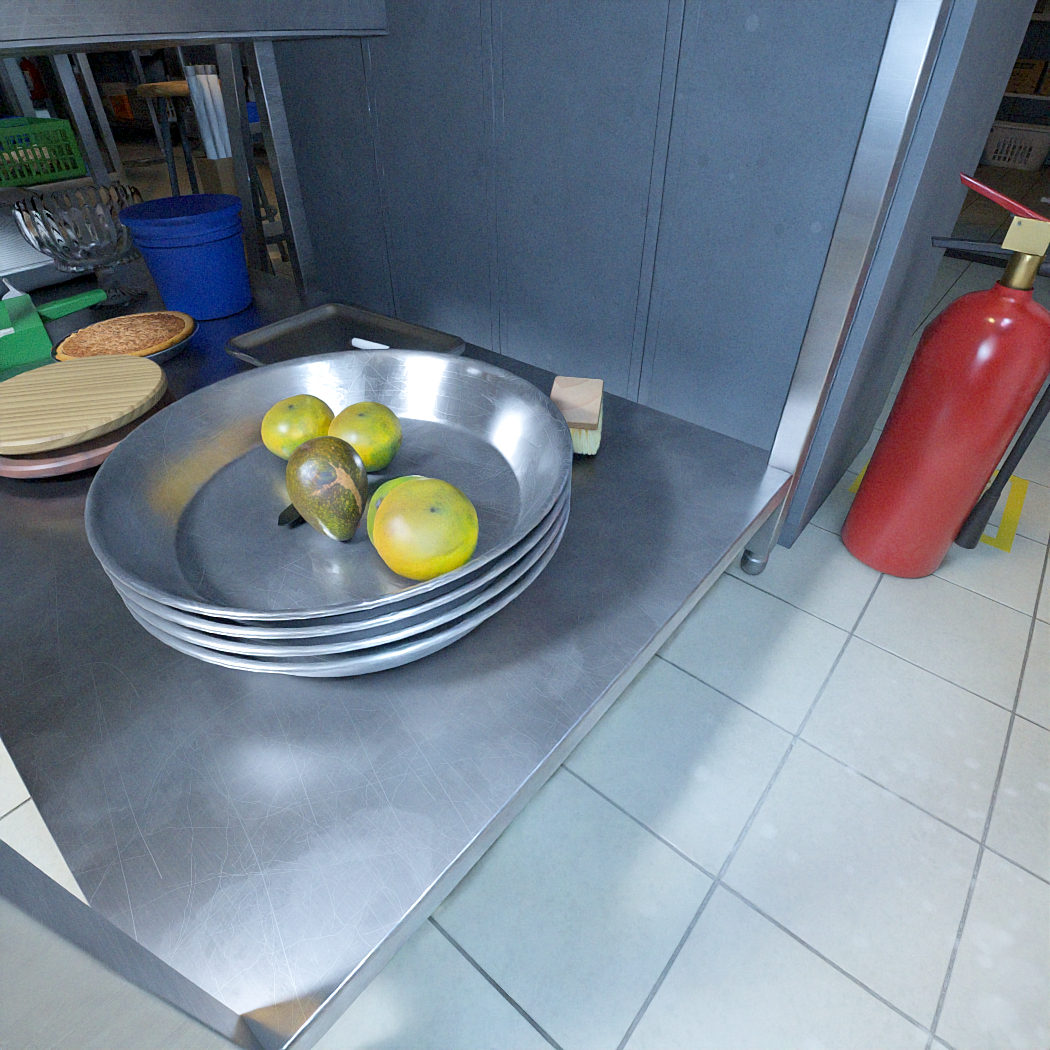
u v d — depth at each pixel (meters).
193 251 1.088
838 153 0.635
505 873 0.572
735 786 0.639
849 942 0.522
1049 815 0.605
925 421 0.750
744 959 0.514
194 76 1.411
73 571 0.623
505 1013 0.485
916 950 0.515
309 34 0.715
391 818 0.426
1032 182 3.685
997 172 3.949
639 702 0.722
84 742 0.469
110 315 1.213
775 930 0.531
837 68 0.598
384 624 0.451
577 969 0.510
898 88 0.506
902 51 0.491
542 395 0.641
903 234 0.642
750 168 0.700
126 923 0.370
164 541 0.550
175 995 0.238
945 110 0.569
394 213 1.126
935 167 0.637
